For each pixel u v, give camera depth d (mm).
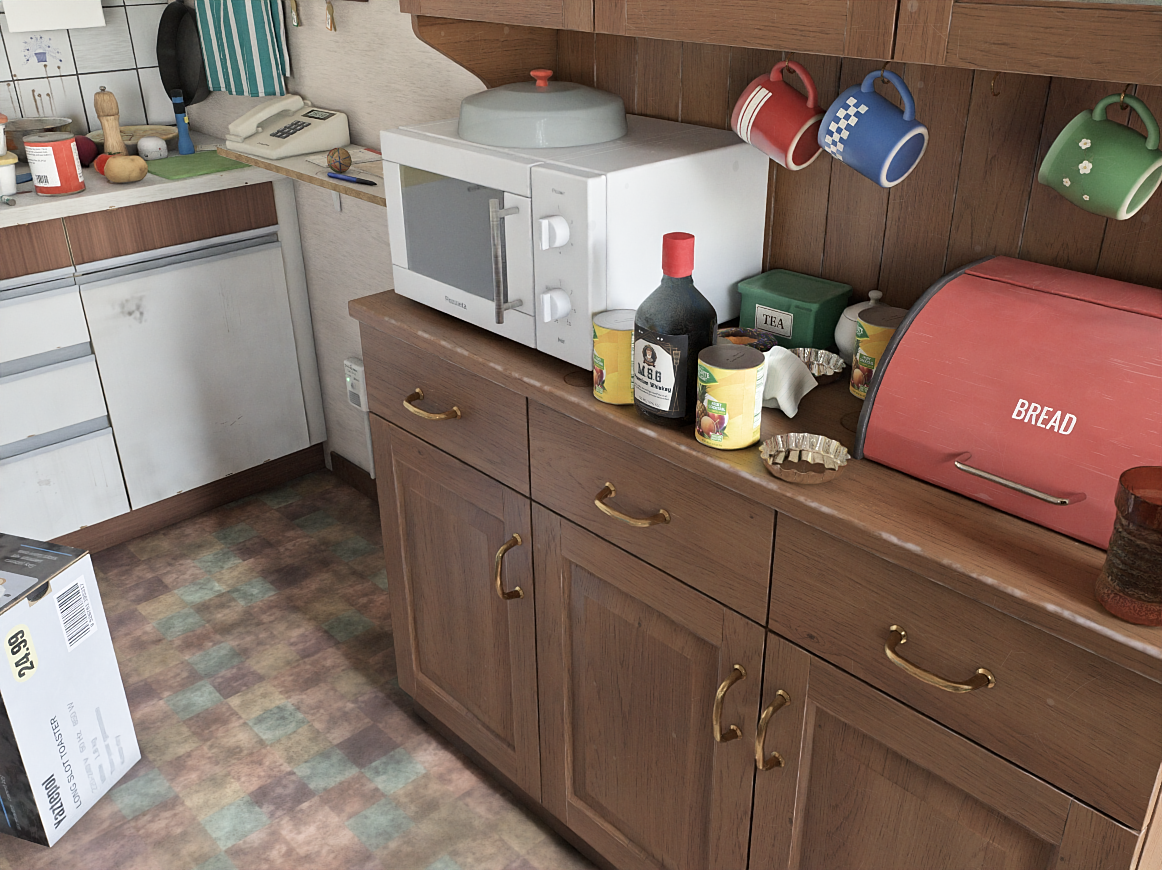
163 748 2033
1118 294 1140
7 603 1670
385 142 1584
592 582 1481
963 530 1062
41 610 1727
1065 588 970
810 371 1427
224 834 1842
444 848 1809
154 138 2627
